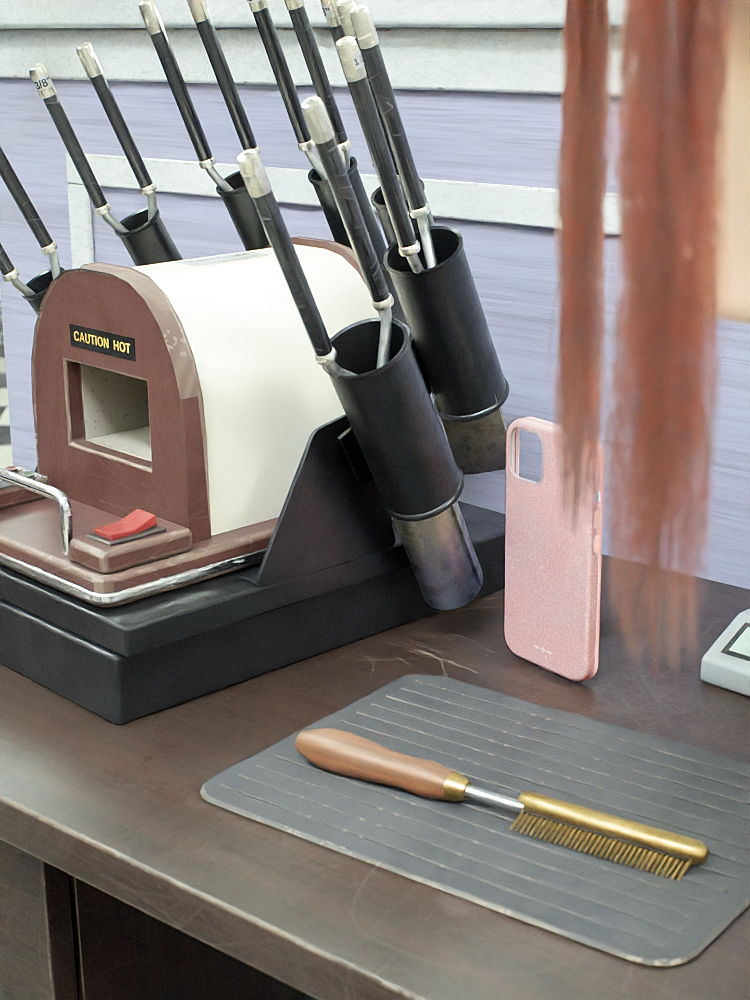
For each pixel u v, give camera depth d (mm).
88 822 814
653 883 744
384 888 751
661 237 412
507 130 1176
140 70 1400
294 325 1023
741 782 841
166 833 803
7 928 933
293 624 998
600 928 710
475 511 1162
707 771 854
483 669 996
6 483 1055
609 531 442
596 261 542
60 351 1043
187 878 761
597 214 539
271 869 768
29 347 1599
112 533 936
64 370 1045
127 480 1017
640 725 917
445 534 992
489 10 1133
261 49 1304
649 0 399
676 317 413
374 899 742
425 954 698
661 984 674
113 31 1411
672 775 850
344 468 992
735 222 462
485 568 1111
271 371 1005
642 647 1027
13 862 912
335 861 775
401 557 1042
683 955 689
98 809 827
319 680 983
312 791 838
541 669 995
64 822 814
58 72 1470
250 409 996
